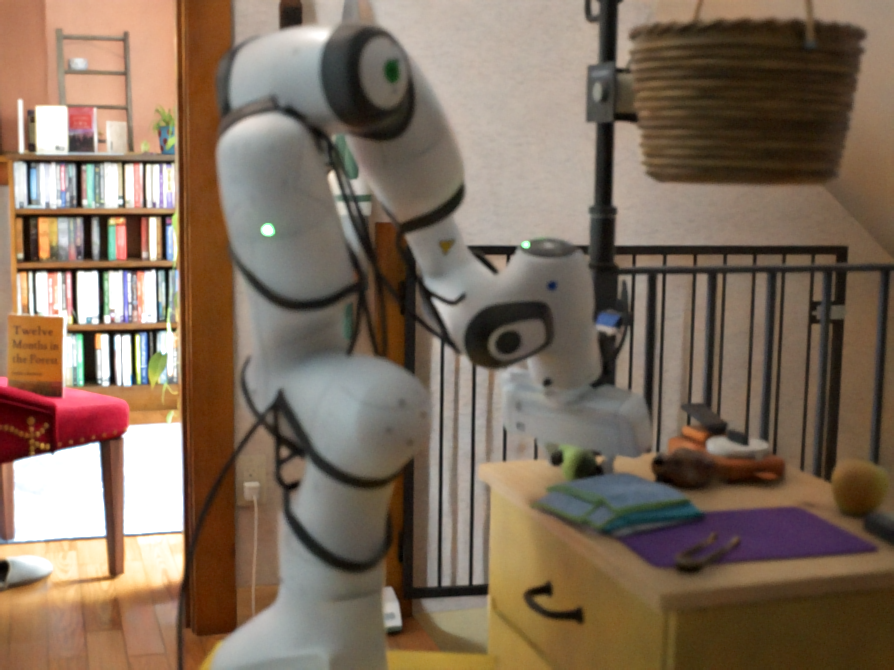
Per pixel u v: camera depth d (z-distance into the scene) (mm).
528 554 1685
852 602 1356
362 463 1266
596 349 1584
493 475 1754
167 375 5514
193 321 2839
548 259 1511
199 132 2787
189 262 2826
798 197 3258
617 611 1424
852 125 2859
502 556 1782
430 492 3077
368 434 1242
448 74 2950
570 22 3018
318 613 1328
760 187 3222
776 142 1385
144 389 5449
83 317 5403
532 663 1682
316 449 1283
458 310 1533
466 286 1552
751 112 1376
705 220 3190
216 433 2888
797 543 1442
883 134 2792
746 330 3266
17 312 5252
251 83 1285
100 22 5667
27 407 2985
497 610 1824
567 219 3083
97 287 5566
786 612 1334
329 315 1294
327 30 1251
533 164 3039
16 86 5602
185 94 2786
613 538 1465
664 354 3208
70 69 5566
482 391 3080
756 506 1606
